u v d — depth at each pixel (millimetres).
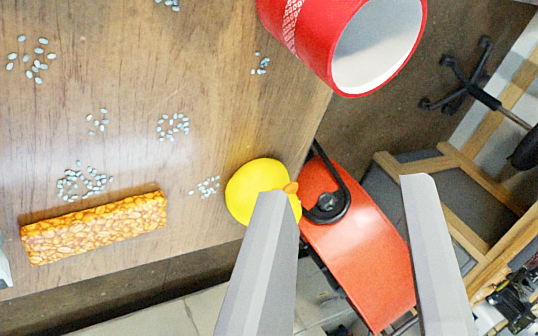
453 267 86
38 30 244
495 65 2160
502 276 1720
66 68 267
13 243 340
